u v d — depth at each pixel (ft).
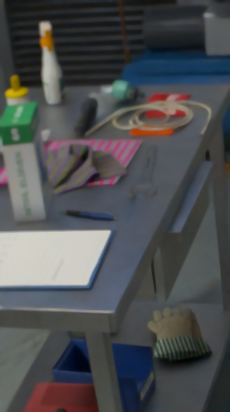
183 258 7.843
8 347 11.318
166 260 7.358
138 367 9.363
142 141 8.253
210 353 9.718
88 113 8.668
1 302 6.340
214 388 10.409
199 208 8.297
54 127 8.723
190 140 8.225
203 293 11.956
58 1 14.926
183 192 7.681
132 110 8.872
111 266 6.607
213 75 13.385
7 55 15.131
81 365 9.527
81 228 7.086
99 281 6.460
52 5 14.749
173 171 7.749
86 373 8.931
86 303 6.251
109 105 9.051
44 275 6.535
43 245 6.877
